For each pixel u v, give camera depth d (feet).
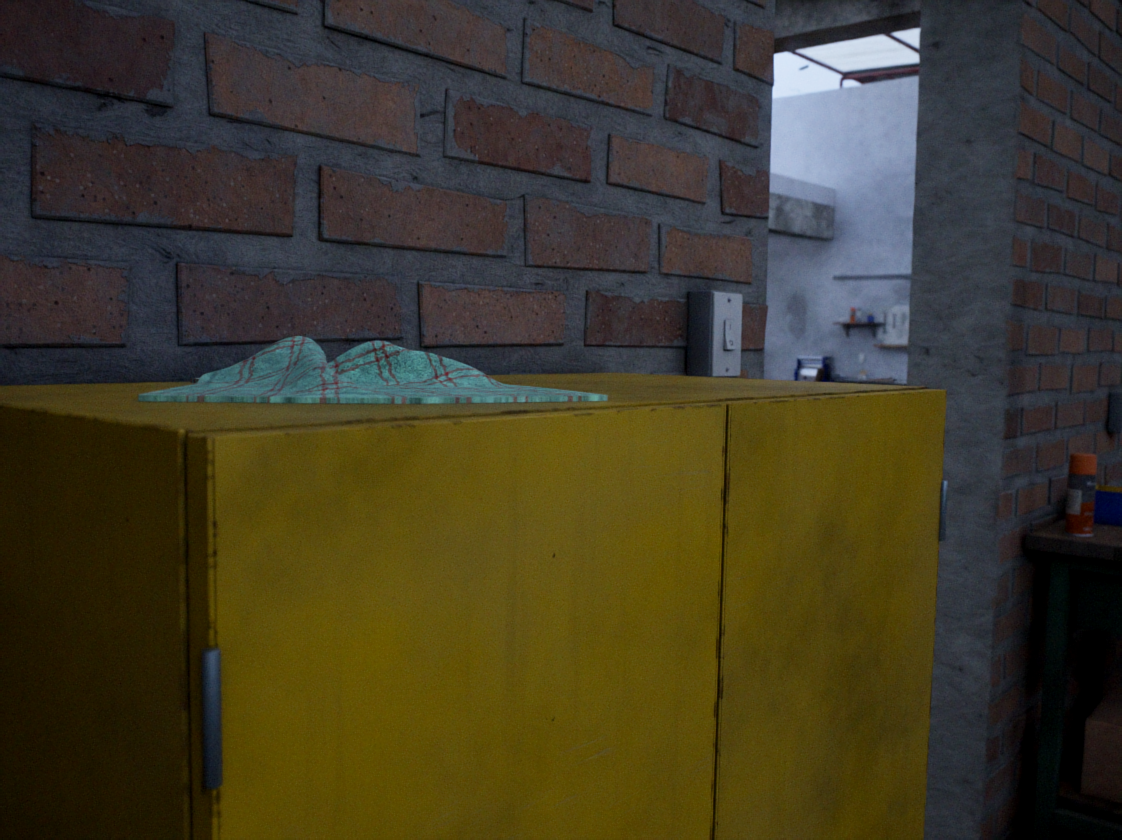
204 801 1.484
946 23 8.182
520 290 3.939
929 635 3.403
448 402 2.132
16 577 1.884
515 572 1.906
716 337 4.695
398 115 3.456
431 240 3.594
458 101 3.645
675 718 2.327
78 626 1.718
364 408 1.947
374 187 3.394
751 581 2.533
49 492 1.769
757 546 2.543
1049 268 8.607
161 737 1.546
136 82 2.783
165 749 1.540
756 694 2.588
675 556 2.284
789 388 3.104
